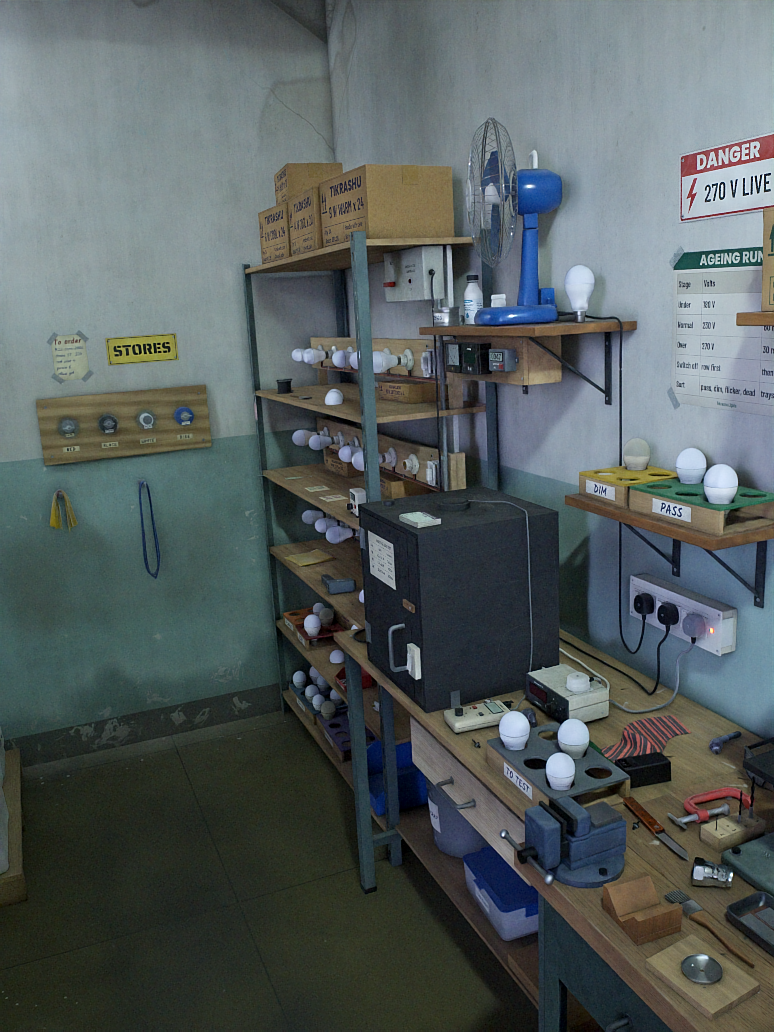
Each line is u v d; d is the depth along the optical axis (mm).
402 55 2687
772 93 1437
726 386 1641
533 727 1747
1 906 2502
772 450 1560
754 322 1278
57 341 3080
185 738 3507
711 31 1537
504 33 2151
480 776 1618
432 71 2524
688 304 1703
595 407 2038
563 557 2256
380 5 2778
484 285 2357
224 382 3347
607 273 1923
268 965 2233
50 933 2385
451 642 1851
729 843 1302
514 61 2130
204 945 2317
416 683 1890
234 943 2321
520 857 1248
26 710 3290
